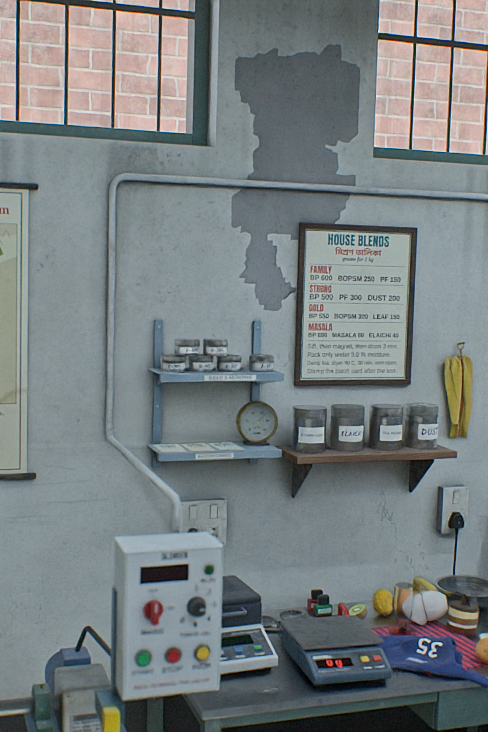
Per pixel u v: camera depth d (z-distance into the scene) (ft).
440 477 10.490
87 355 9.187
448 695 8.318
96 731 7.715
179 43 13.944
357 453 9.516
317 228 9.724
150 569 6.348
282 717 7.863
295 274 9.753
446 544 10.594
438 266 10.238
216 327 9.552
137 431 9.408
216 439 9.664
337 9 9.620
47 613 9.308
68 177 8.975
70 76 13.521
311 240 9.743
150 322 9.344
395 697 8.170
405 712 10.639
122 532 9.459
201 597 6.467
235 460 9.747
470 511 10.647
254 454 9.209
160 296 9.349
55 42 13.415
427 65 15.169
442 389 10.394
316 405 9.693
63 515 9.264
